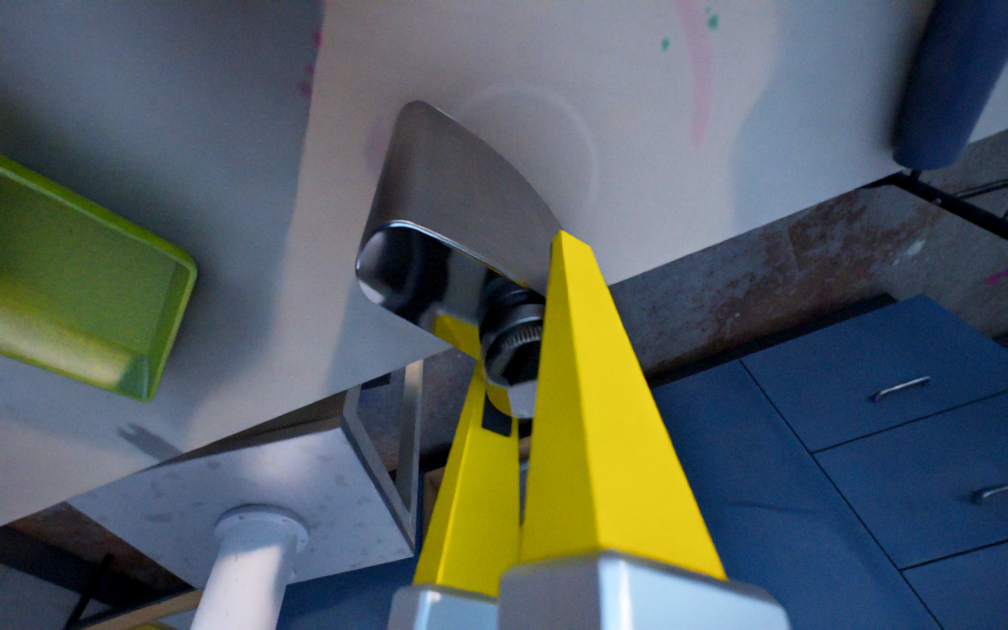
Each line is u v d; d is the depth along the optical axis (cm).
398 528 59.9
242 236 17.0
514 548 9.1
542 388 6.9
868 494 94.0
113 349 18.5
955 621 76.5
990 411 96.4
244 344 20.1
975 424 95.7
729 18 14.5
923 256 127.5
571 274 8.1
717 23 14.6
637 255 20.0
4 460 22.7
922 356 110.0
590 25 14.1
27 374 19.6
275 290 18.6
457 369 130.9
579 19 14.0
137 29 12.7
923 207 116.5
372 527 58.6
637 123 16.3
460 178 11.1
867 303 134.4
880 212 115.7
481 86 14.8
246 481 48.9
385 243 7.9
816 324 135.9
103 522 50.1
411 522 66.7
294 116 14.6
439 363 128.4
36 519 148.6
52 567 157.0
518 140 16.1
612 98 15.6
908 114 16.4
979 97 14.7
